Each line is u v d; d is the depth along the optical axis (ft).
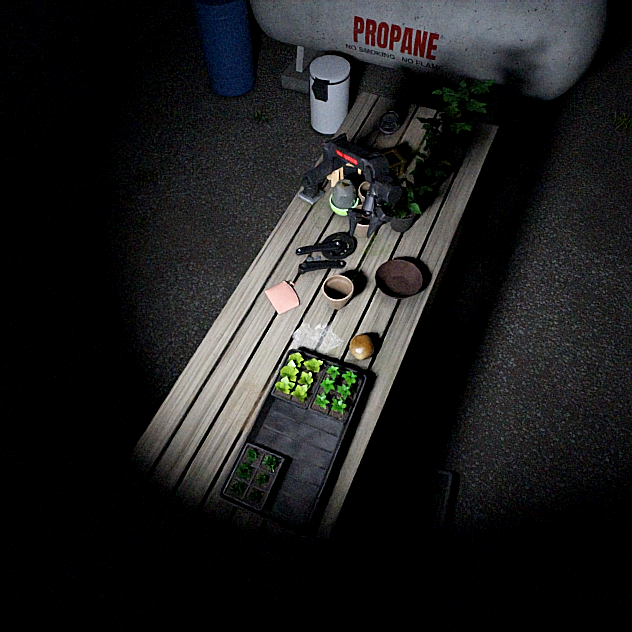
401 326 6.338
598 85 12.559
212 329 6.408
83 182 11.445
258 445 5.623
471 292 9.605
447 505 7.682
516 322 9.244
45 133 12.157
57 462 8.218
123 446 8.316
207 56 12.046
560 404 8.428
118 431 8.448
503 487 7.787
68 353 9.230
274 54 13.670
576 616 6.900
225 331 6.387
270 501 5.316
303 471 5.462
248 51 12.106
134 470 5.537
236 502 5.323
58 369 9.072
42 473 8.135
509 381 8.666
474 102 7.386
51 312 9.695
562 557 7.271
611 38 13.525
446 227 7.120
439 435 8.231
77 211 11.001
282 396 5.717
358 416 5.763
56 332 9.465
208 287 9.867
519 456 8.017
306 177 7.083
